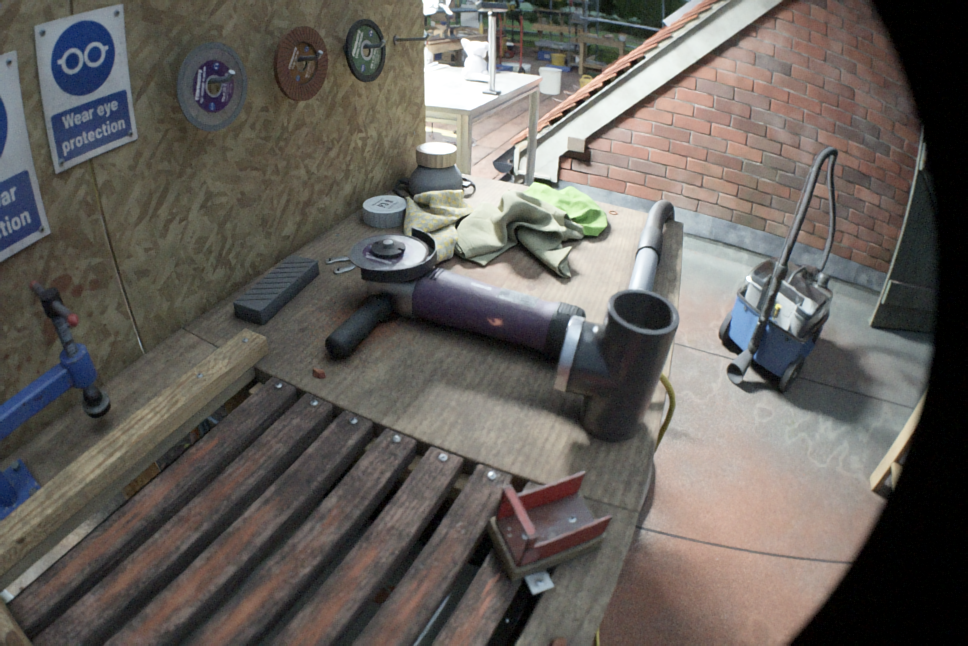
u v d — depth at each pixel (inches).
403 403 21.57
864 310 72.18
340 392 22.25
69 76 16.83
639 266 28.22
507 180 132.74
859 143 65.17
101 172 19.94
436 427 20.26
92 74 17.84
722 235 94.20
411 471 19.57
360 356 24.43
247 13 24.74
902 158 57.97
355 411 21.21
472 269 31.30
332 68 32.54
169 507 16.48
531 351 24.26
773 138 78.66
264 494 17.19
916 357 54.75
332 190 36.18
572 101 99.92
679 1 1888.65
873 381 53.87
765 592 31.72
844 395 53.63
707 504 44.82
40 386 15.95
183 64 20.67
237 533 15.53
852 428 47.26
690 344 70.84
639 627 33.55
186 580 13.48
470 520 16.10
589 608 12.32
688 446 53.24
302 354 24.61
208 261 27.44
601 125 99.45
